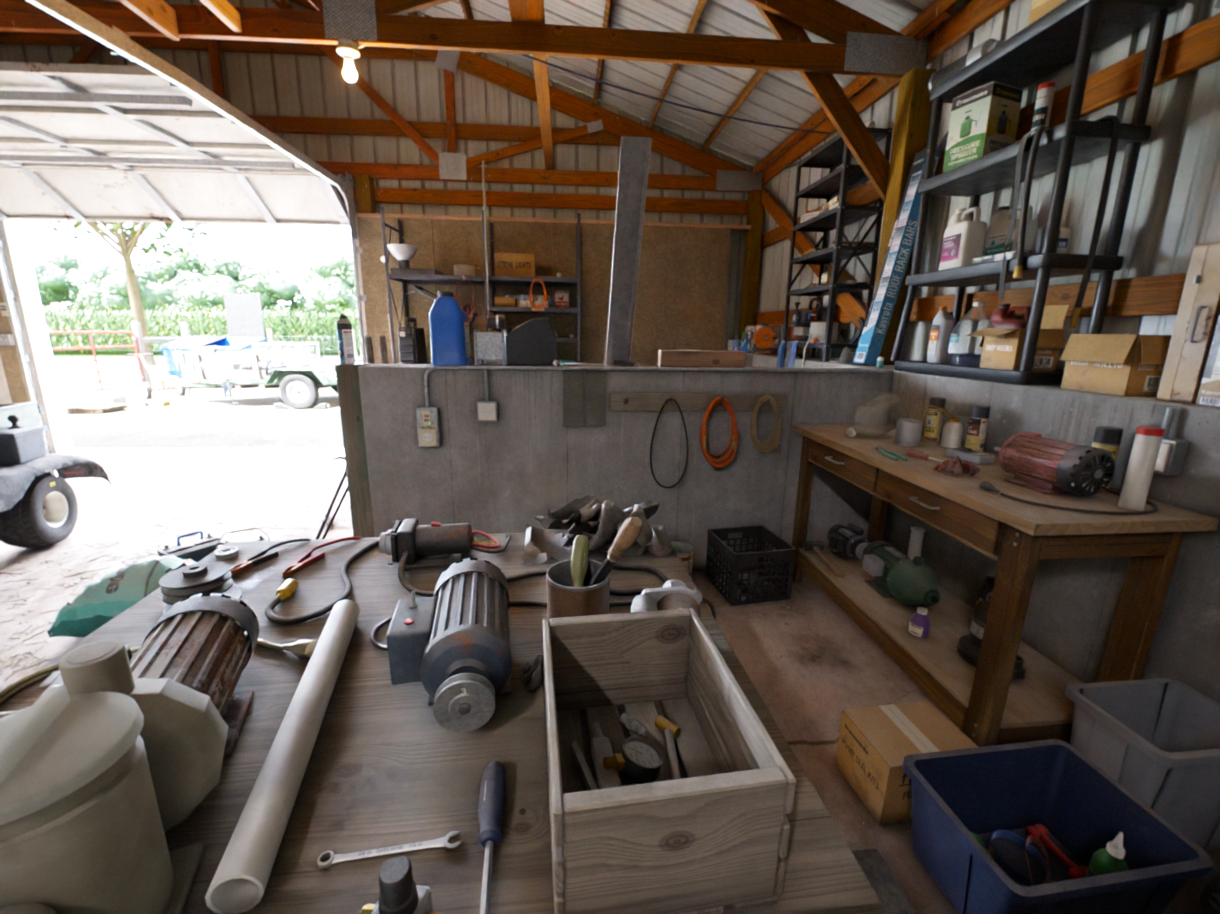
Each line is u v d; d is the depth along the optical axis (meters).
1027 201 1.917
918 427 2.200
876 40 2.911
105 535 3.276
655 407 2.664
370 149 5.138
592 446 2.704
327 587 1.085
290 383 8.416
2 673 1.948
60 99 2.935
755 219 5.449
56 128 3.555
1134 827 1.179
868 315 3.138
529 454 2.684
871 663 2.105
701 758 0.650
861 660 2.124
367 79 4.995
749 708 0.543
